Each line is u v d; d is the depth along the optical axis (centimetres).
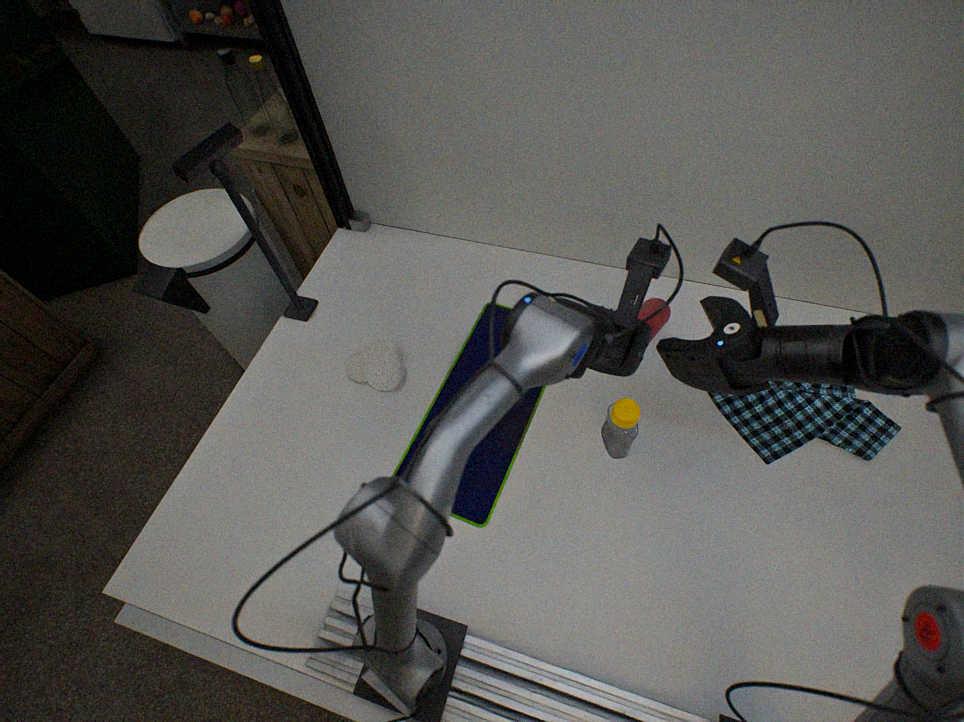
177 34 350.4
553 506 89.5
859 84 74.1
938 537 83.1
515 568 84.3
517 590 82.5
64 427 198.8
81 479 186.4
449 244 126.1
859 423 93.9
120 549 171.7
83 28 389.4
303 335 113.3
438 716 71.0
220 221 154.0
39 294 232.8
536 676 73.4
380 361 105.4
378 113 103.4
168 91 331.6
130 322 226.1
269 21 89.6
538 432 97.3
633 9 74.9
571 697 74.3
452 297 116.7
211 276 151.5
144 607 84.4
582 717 70.5
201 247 148.5
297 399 104.4
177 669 151.3
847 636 76.4
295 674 78.2
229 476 96.1
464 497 91.0
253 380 107.6
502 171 106.0
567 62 83.9
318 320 115.4
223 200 159.5
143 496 181.4
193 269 147.6
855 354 51.4
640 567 83.3
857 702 41.8
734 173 91.1
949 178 80.9
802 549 83.4
